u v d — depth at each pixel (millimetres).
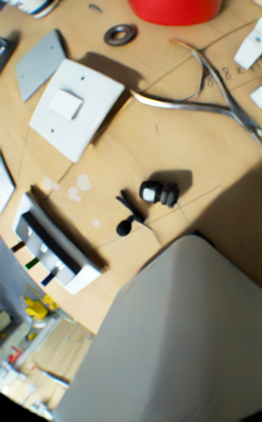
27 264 170
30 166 196
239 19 97
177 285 91
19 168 201
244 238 164
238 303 88
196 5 82
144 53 136
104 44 138
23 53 154
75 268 187
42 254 185
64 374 552
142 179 170
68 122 145
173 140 155
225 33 110
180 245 136
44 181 195
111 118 161
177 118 149
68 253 195
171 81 140
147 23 123
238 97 131
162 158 161
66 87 136
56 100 136
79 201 191
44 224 192
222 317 67
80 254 194
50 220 195
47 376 523
